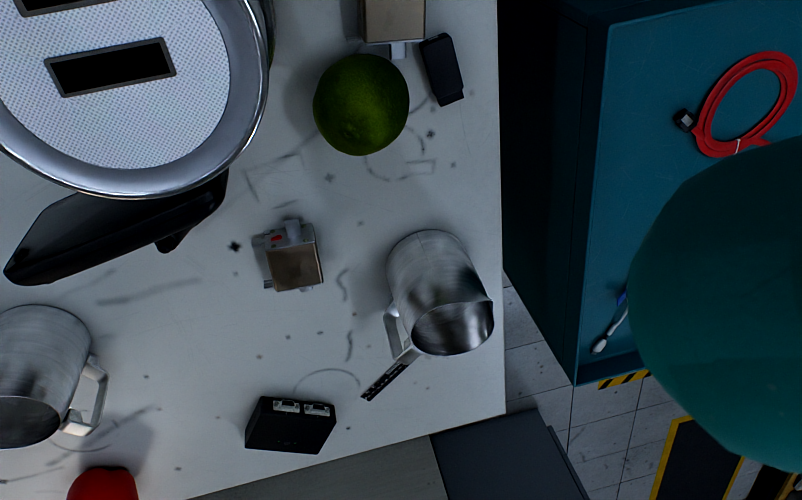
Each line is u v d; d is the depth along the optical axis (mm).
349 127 375
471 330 515
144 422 608
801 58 519
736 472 2875
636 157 549
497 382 693
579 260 592
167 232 328
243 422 641
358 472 1921
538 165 642
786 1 481
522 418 2139
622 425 2374
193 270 503
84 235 329
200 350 562
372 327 592
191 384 588
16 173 419
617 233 605
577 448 2412
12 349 445
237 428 645
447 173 496
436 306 453
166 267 495
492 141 486
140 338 537
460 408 710
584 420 2290
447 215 524
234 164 450
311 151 457
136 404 589
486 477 1974
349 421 680
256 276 521
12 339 453
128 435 615
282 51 405
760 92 532
